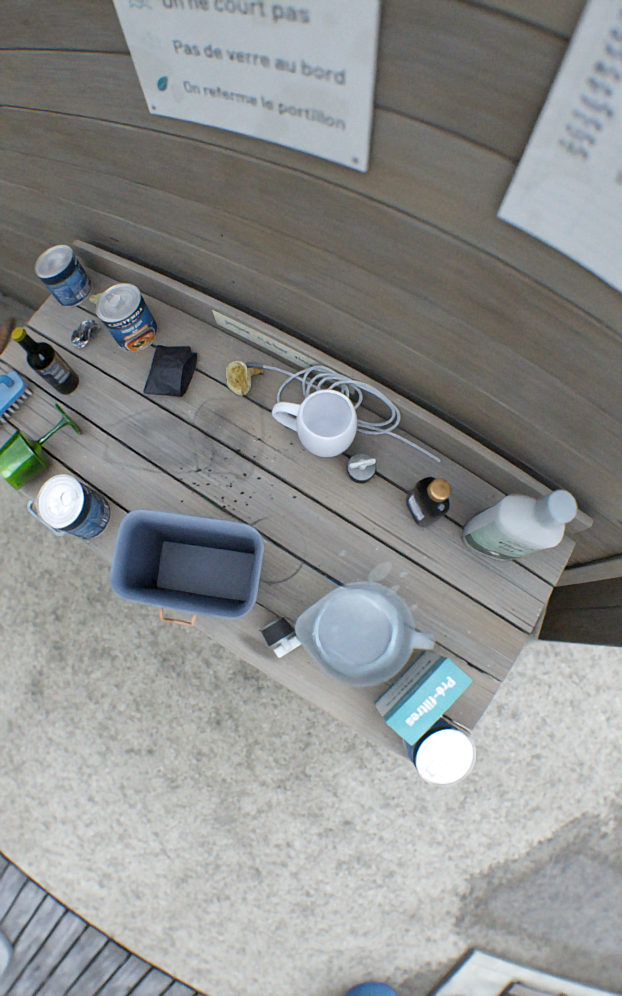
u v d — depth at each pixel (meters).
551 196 0.313
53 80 0.450
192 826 1.420
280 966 1.282
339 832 1.403
